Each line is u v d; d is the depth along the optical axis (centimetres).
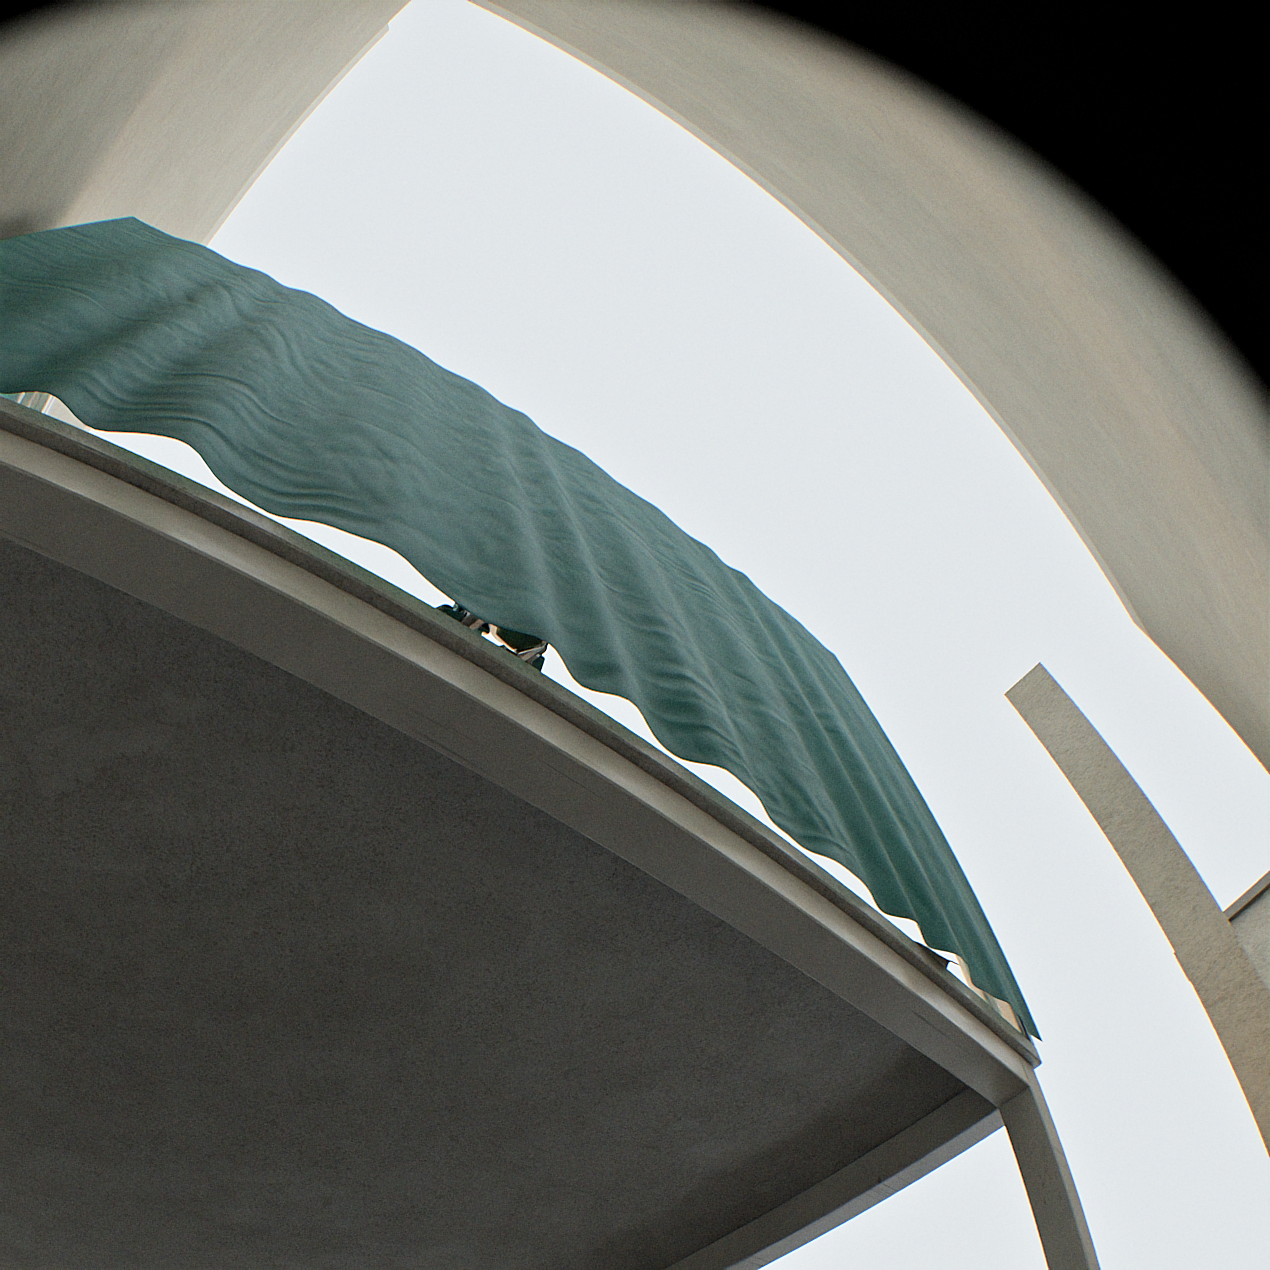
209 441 52.1
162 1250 120.5
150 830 69.2
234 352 68.1
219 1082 92.1
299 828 69.0
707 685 78.7
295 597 51.0
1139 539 154.3
